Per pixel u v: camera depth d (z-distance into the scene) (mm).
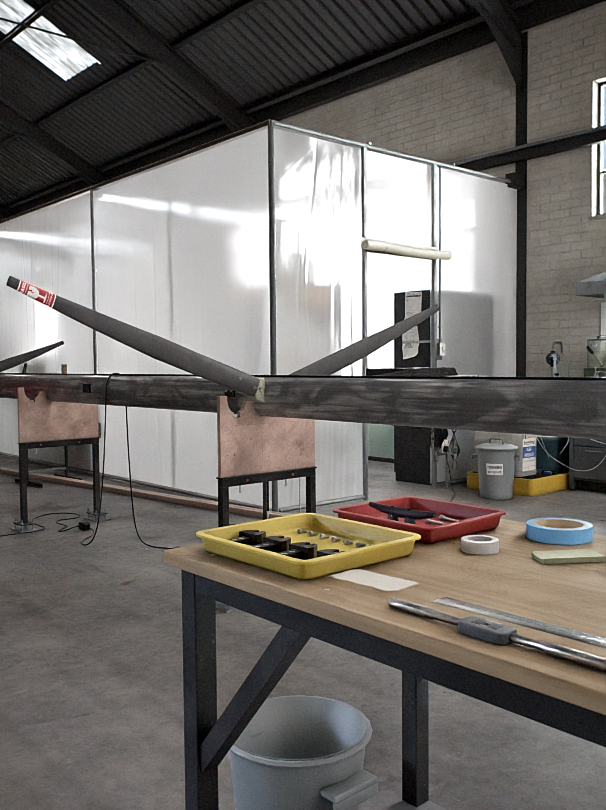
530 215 8284
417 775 1604
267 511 5705
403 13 8811
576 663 775
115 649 3353
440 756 2417
